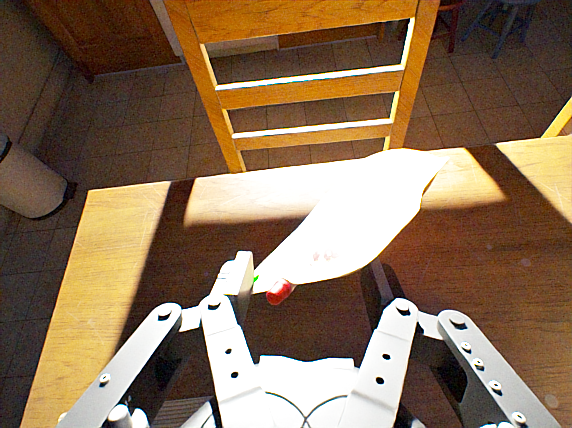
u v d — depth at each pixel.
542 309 0.362
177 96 1.755
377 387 0.085
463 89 1.541
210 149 1.540
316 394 0.090
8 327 1.221
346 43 1.809
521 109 1.445
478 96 1.509
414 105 1.528
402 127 0.667
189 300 0.415
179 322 0.120
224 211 0.474
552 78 1.510
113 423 0.083
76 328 0.414
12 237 1.423
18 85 1.598
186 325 0.121
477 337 0.106
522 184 0.440
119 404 0.089
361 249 0.138
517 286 0.377
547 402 0.321
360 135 0.687
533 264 0.387
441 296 0.382
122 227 0.481
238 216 0.467
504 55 1.620
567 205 0.418
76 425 0.082
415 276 0.396
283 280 0.146
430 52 1.693
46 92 1.757
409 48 0.526
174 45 1.701
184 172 1.490
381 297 0.128
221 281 0.146
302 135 0.682
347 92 0.596
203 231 0.462
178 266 0.440
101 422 0.083
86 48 1.698
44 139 1.710
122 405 0.087
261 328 0.387
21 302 1.265
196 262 0.439
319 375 0.095
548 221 0.411
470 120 1.446
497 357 0.099
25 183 1.285
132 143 1.620
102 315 0.418
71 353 0.399
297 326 0.384
